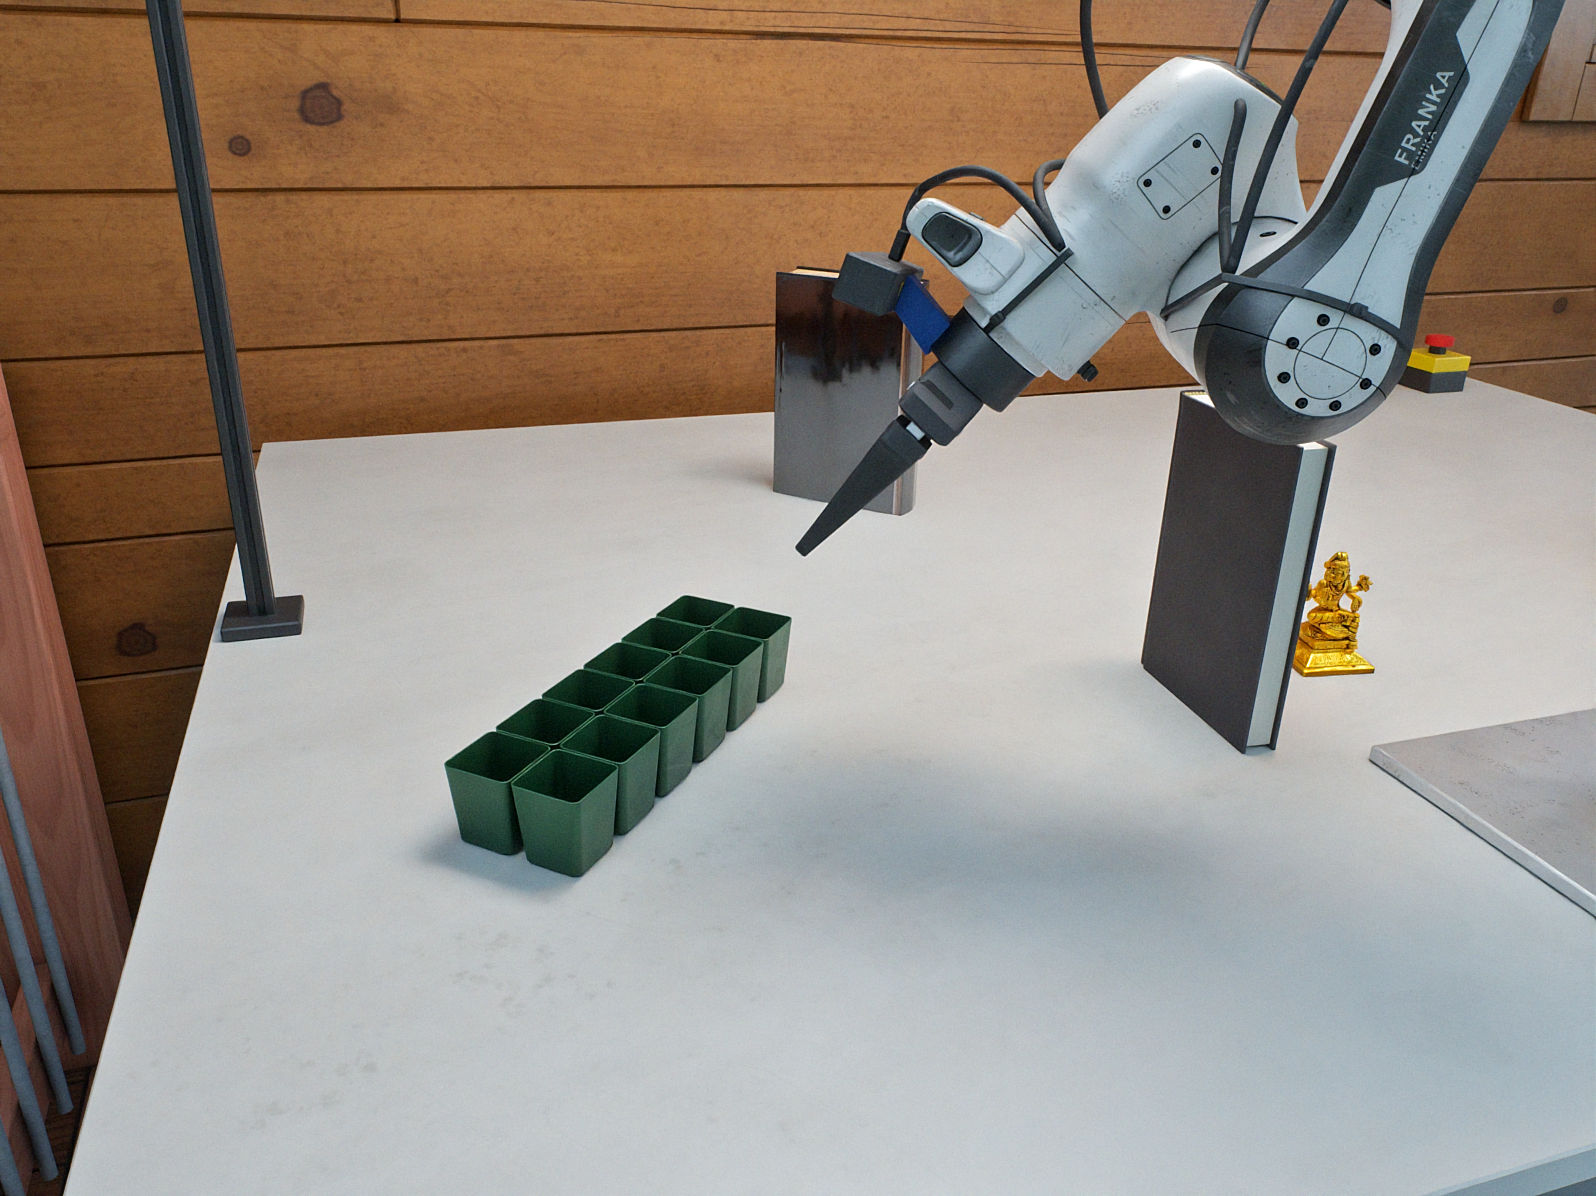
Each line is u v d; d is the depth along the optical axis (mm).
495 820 717
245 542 978
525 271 1581
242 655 964
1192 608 902
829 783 811
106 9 1329
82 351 1444
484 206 1535
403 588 1094
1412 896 712
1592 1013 626
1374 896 711
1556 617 1091
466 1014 607
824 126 1642
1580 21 1975
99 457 1493
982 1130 548
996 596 1107
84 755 1544
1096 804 795
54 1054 1460
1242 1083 577
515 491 1347
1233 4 1778
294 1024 598
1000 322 665
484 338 1598
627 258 1619
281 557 1155
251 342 1502
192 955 642
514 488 1357
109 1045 583
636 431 1578
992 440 1577
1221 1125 553
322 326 1523
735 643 891
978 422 1657
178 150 861
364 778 804
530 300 1597
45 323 1420
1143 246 650
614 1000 618
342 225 1488
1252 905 701
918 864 730
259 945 651
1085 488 1402
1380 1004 628
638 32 1522
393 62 1441
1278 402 601
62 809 1513
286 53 1401
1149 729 888
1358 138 575
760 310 1709
